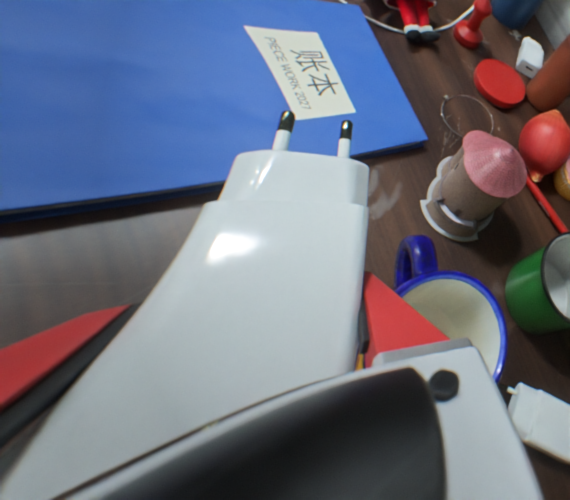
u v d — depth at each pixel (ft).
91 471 0.268
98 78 0.886
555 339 1.220
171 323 0.288
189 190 0.873
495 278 1.198
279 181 0.358
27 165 0.796
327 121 1.068
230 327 0.295
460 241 1.189
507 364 1.087
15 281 0.772
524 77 1.817
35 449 0.268
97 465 0.269
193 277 0.298
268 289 0.311
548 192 1.529
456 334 1.002
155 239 0.826
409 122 1.233
